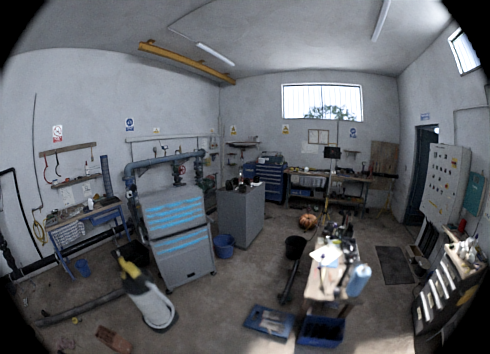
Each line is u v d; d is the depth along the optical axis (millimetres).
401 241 1760
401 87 2058
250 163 4205
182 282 1450
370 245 1934
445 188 823
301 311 1015
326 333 760
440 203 896
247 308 1264
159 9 1075
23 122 549
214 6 1236
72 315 507
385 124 2665
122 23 1060
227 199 2149
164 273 1315
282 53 2563
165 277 1325
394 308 756
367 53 1794
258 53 2631
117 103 2032
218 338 913
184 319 1075
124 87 2066
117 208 1789
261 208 2581
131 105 2286
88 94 1511
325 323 910
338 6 953
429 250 1034
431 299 363
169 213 1350
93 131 1748
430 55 688
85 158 1685
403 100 2109
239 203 2072
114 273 1435
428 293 453
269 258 2032
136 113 2414
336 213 3171
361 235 2247
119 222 2288
